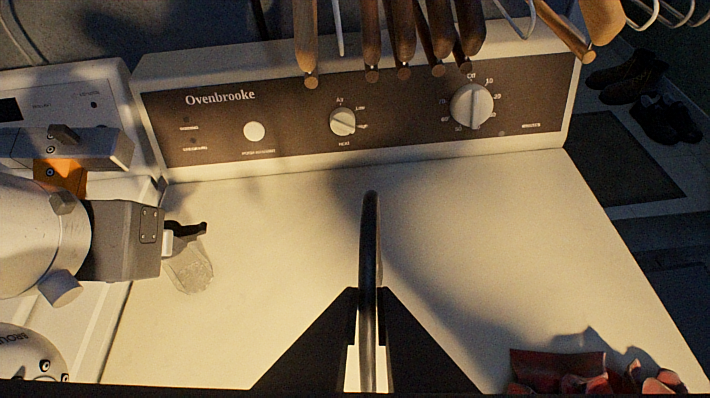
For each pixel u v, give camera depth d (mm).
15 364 141
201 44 722
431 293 485
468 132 619
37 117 614
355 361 436
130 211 272
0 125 617
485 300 474
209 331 471
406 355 82
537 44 554
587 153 1747
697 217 1481
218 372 437
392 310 111
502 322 454
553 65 568
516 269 499
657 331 433
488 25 592
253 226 576
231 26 701
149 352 458
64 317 495
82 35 692
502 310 464
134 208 277
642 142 1784
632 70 2004
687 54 1825
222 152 618
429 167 633
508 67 567
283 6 681
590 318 449
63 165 264
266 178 641
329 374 74
